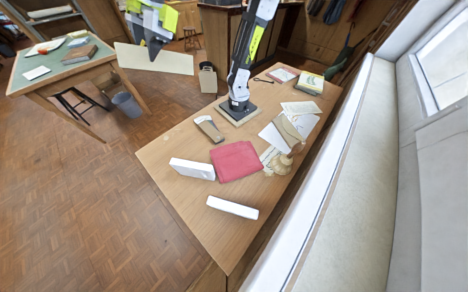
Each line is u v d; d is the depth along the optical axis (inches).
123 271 29.49
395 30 22.41
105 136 53.93
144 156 17.26
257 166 16.19
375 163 10.32
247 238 12.30
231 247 11.85
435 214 5.47
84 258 30.28
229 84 18.01
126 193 40.62
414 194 7.59
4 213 34.49
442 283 3.97
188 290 26.76
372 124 13.16
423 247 5.12
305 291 5.91
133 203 38.97
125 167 45.88
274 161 16.55
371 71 21.47
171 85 77.91
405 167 9.44
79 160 46.81
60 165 45.26
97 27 89.43
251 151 17.85
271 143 19.05
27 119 59.48
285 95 26.43
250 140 19.31
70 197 38.88
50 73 29.63
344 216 7.96
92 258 30.45
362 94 16.64
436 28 17.68
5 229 32.11
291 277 6.25
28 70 31.24
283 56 110.12
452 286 3.76
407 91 15.29
